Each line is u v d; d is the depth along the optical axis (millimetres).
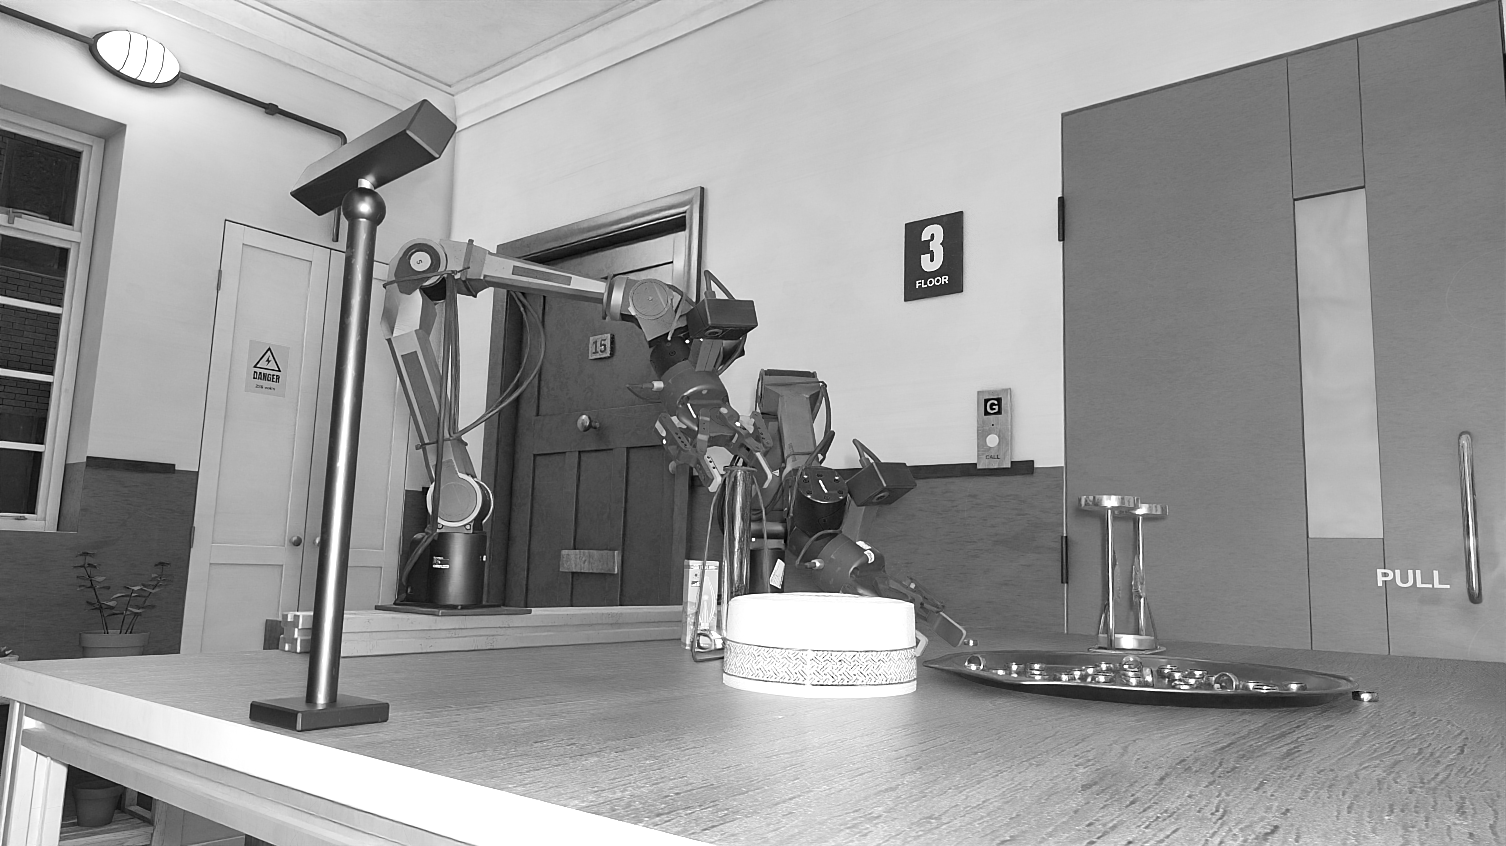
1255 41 2007
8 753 860
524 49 3437
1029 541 2179
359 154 643
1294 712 815
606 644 1271
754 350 2749
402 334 1184
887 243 2513
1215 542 1941
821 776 505
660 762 528
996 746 610
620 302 1208
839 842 384
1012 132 2328
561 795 447
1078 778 521
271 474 3232
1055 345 2197
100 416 2857
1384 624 1749
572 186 3351
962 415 2320
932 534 2331
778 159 2780
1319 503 1850
